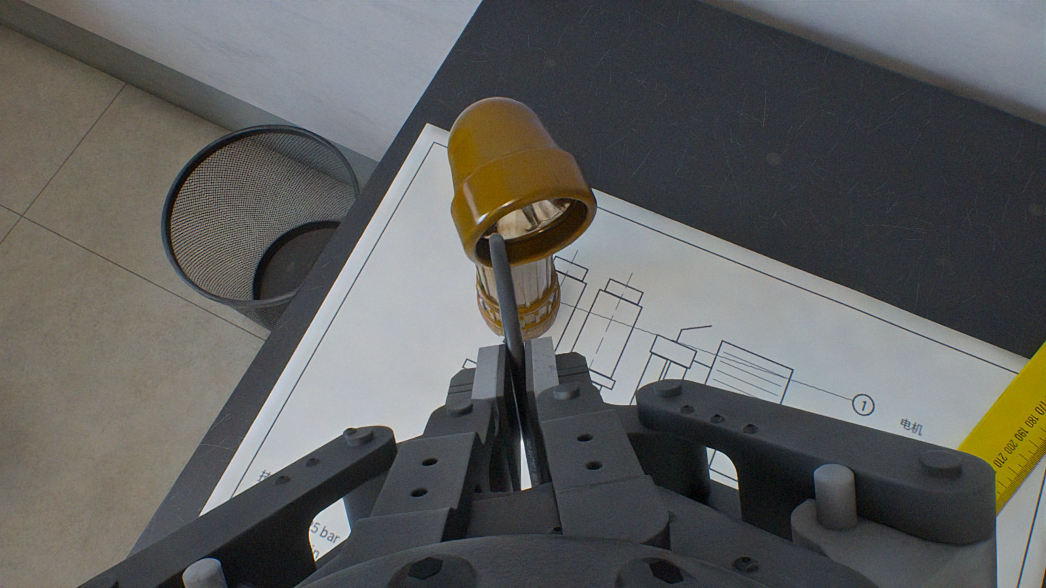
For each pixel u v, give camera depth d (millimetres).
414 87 896
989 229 468
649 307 460
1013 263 460
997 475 416
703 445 126
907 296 456
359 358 456
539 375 160
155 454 1190
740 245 471
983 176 480
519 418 185
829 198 479
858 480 104
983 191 476
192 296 1276
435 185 493
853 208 476
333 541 422
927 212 473
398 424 442
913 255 464
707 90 508
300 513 123
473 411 145
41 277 1298
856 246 467
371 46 859
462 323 461
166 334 1255
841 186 481
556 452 112
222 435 444
